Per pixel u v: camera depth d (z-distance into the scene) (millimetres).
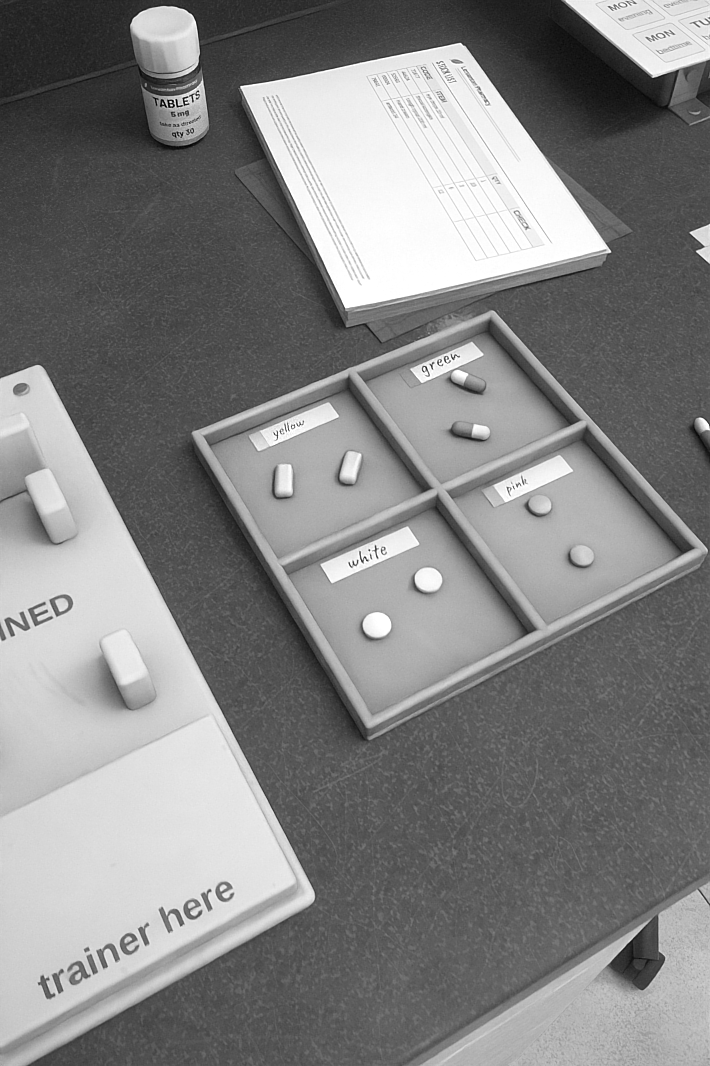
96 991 334
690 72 629
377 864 378
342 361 523
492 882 374
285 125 614
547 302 547
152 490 476
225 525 465
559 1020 1166
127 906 349
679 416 502
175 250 572
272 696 417
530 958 360
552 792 394
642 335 533
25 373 508
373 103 626
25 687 411
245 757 402
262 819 366
